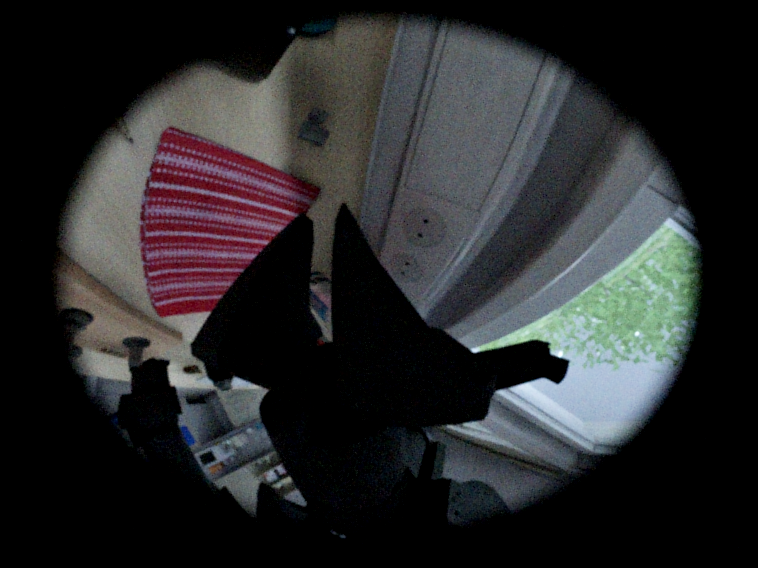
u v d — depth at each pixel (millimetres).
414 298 214
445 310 236
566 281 124
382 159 168
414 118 104
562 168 55
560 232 61
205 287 127
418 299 209
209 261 118
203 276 119
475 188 93
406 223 154
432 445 54
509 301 109
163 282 80
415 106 92
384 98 96
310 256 72
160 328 88
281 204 140
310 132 93
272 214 142
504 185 77
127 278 52
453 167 93
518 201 98
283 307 54
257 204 122
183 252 89
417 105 90
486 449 437
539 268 81
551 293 145
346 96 80
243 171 86
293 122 82
